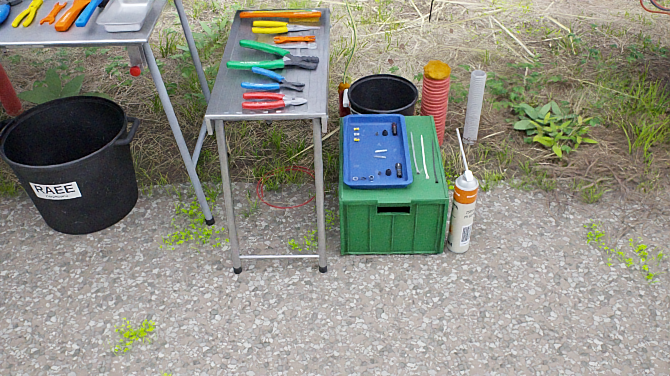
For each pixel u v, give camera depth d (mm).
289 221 1936
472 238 1857
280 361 1551
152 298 1717
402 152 1812
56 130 2004
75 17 1477
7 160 1728
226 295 1717
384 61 2630
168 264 1812
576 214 1923
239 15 1930
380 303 1681
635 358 1528
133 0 1520
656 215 1909
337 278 1753
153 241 1886
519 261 1782
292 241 1843
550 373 1503
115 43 1430
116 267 1809
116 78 2577
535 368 1515
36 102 2299
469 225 1748
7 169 2181
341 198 1672
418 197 1672
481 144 2157
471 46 2707
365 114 1928
